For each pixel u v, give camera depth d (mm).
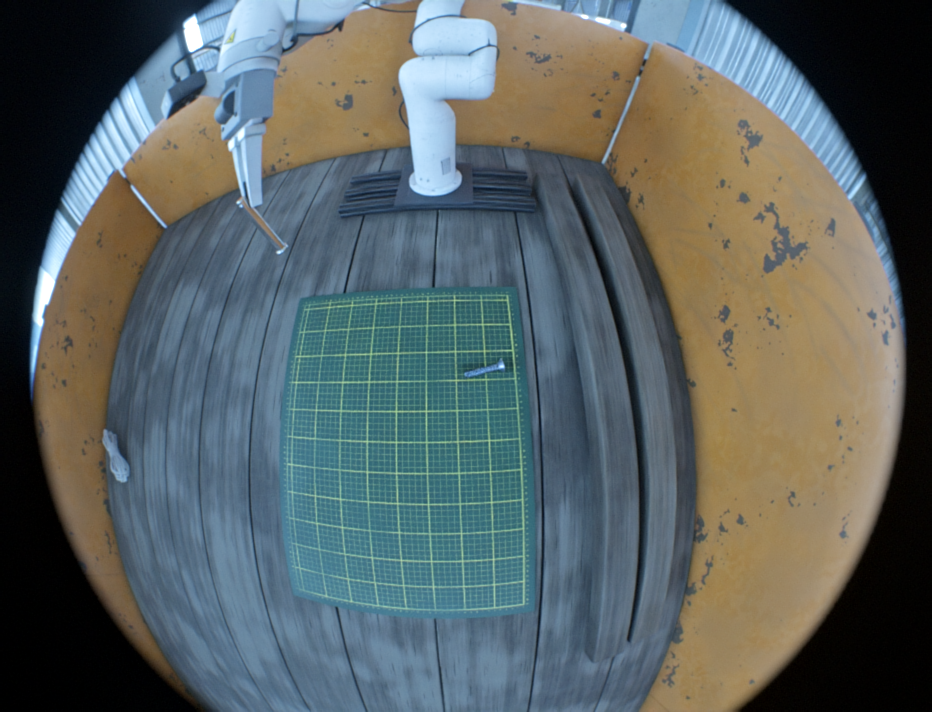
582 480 409
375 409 432
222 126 122
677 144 360
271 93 121
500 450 420
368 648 288
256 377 442
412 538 370
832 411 107
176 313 480
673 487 356
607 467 369
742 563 206
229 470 377
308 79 372
